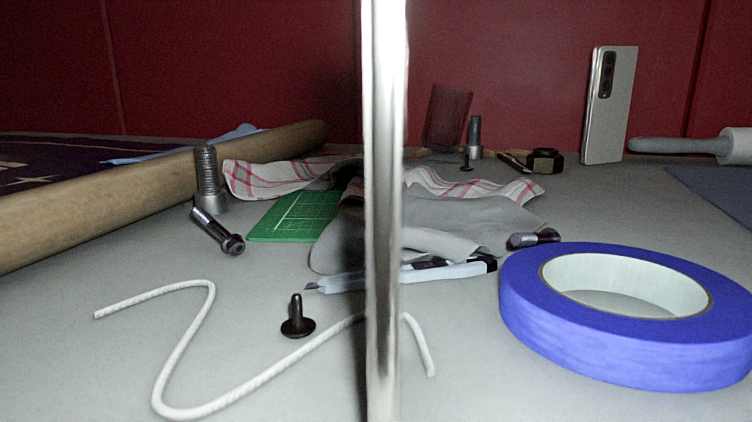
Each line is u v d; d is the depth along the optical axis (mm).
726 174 587
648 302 277
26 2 1118
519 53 833
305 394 201
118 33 1067
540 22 809
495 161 700
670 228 403
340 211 430
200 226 420
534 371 215
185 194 474
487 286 299
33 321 263
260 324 257
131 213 406
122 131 1144
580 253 287
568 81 822
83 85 1138
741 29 731
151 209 431
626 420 185
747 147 625
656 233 391
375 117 124
